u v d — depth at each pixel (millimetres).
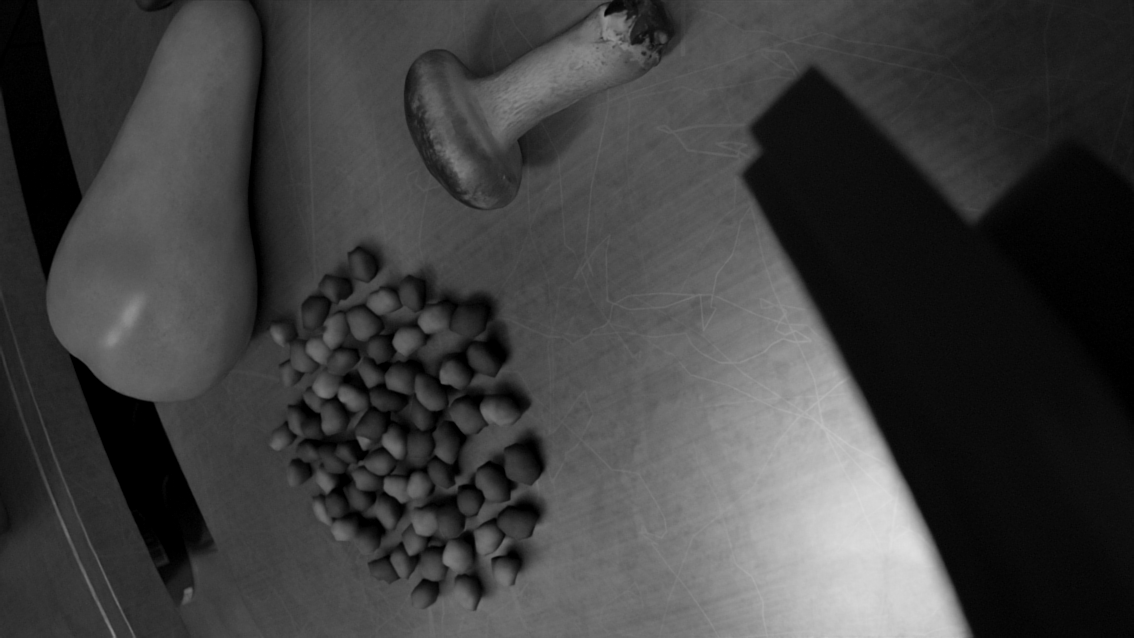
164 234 217
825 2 155
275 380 272
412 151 220
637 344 195
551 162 197
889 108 153
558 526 218
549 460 215
